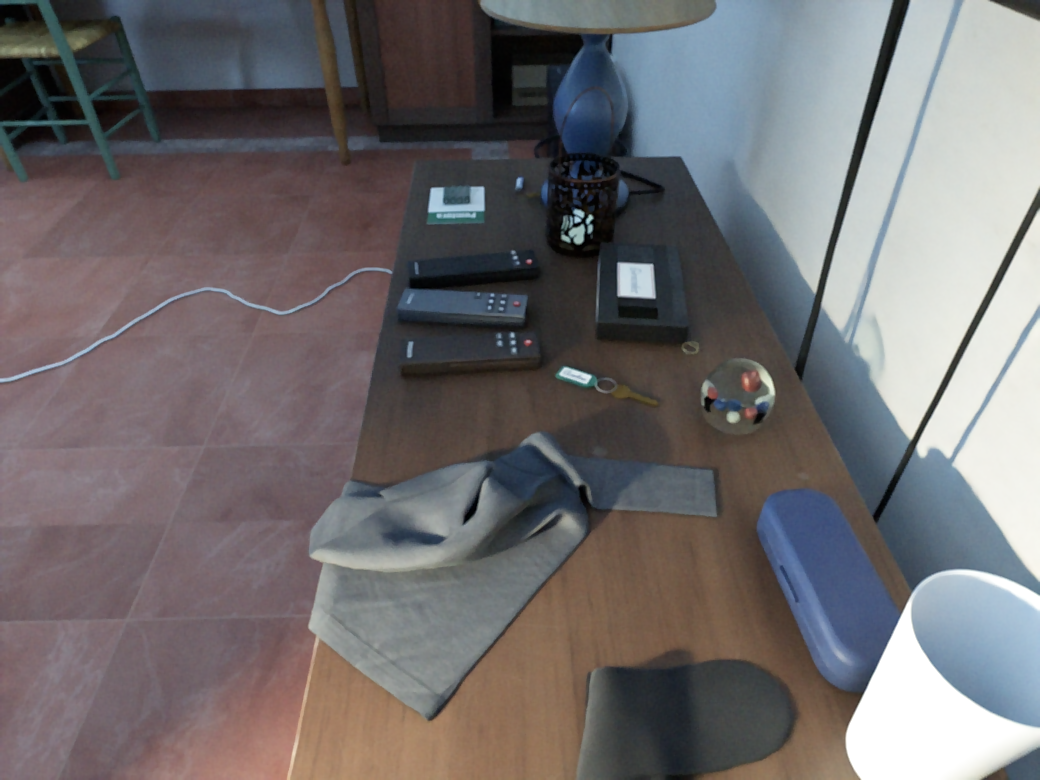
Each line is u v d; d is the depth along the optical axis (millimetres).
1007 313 561
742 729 460
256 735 984
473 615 526
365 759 450
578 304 851
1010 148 554
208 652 1081
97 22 2400
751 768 444
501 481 629
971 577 382
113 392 1558
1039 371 529
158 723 998
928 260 664
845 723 465
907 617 363
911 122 686
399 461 652
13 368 1626
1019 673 386
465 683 488
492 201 1069
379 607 532
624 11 771
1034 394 534
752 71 1111
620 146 1912
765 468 642
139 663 1068
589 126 945
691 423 689
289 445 1426
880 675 397
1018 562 555
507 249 956
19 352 1674
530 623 523
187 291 1876
